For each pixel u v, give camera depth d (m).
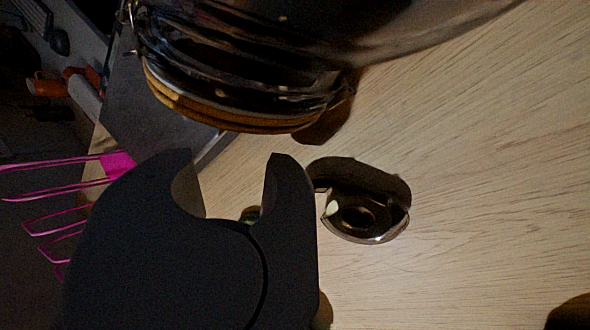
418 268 0.191
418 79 0.145
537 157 0.129
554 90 0.117
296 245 0.066
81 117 0.815
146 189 0.080
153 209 0.071
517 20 0.115
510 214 0.145
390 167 0.173
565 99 0.116
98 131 0.421
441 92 0.141
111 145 0.414
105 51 0.585
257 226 0.071
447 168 0.154
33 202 0.682
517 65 0.120
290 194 0.088
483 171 0.145
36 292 0.562
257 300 0.051
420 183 0.166
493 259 0.160
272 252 0.063
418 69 0.143
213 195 0.306
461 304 0.184
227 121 0.113
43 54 0.787
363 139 0.176
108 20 0.979
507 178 0.140
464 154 0.146
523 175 0.135
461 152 0.147
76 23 0.608
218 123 0.110
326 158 0.199
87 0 1.005
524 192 0.138
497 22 0.119
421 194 0.169
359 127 0.174
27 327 0.517
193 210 0.122
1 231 0.599
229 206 0.297
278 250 0.064
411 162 0.164
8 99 0.850
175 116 0.212
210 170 0.290
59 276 0.313
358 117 0.172
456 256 0.172
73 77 0.601
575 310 0.146
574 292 0.143
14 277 0.557
